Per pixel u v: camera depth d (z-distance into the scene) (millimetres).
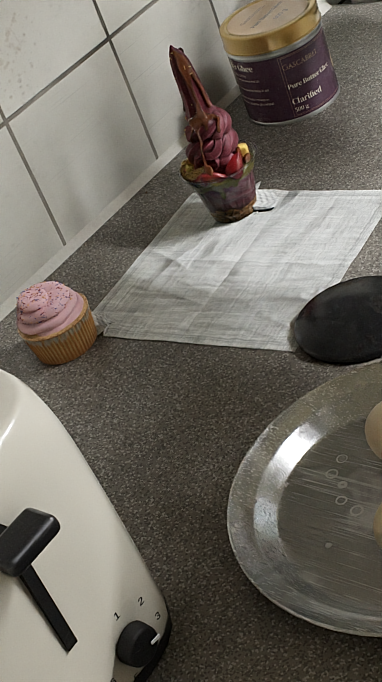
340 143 1075
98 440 840
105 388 889
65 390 905
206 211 1056
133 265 1022
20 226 1037
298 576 670
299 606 636
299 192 1025
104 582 606
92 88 1081
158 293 971
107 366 912
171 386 863
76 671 598
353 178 1016
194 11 1174
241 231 1005
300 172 1057
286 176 1059
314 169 1052
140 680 638
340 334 829
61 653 588
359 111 1112
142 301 969
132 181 1139
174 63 950
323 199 1003
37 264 1059
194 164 994
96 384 898
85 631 599
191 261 993
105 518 609
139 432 832
